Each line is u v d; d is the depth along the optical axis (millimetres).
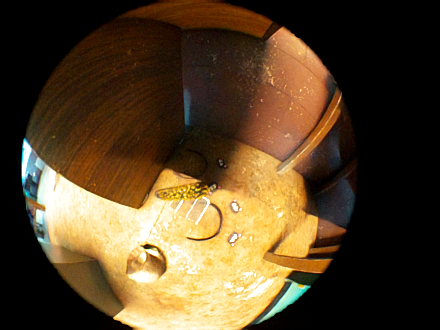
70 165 83
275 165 494
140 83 161
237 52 167
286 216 330
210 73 309
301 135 284
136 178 306
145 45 83
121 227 332
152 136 311
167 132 391
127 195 281
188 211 387
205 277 232
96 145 135
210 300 144
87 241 240
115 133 172
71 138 74
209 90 393
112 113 141
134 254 269
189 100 488
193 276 237
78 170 104
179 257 287
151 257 239
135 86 154
